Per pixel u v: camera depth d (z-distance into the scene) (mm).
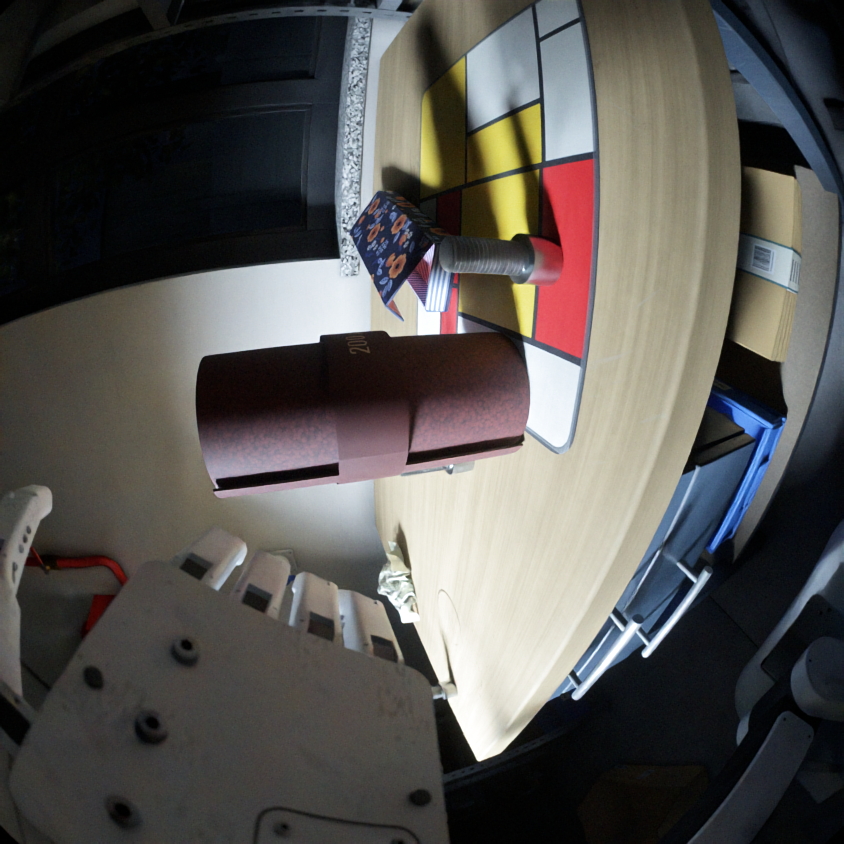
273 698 60
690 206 110
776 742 162
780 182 343
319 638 83
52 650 734
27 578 608
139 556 729
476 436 246
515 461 277
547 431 233
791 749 135
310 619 99
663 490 174
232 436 191
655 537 277
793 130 192
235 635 69
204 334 596
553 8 120
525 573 276
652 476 162
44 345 462
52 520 597
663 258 132
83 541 653
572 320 197
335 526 877
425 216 361
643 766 947
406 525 612
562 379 213
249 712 53
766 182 373
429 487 475
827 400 510
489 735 365
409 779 54
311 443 208
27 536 65
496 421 244
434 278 322
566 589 226
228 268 580
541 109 172
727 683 717
